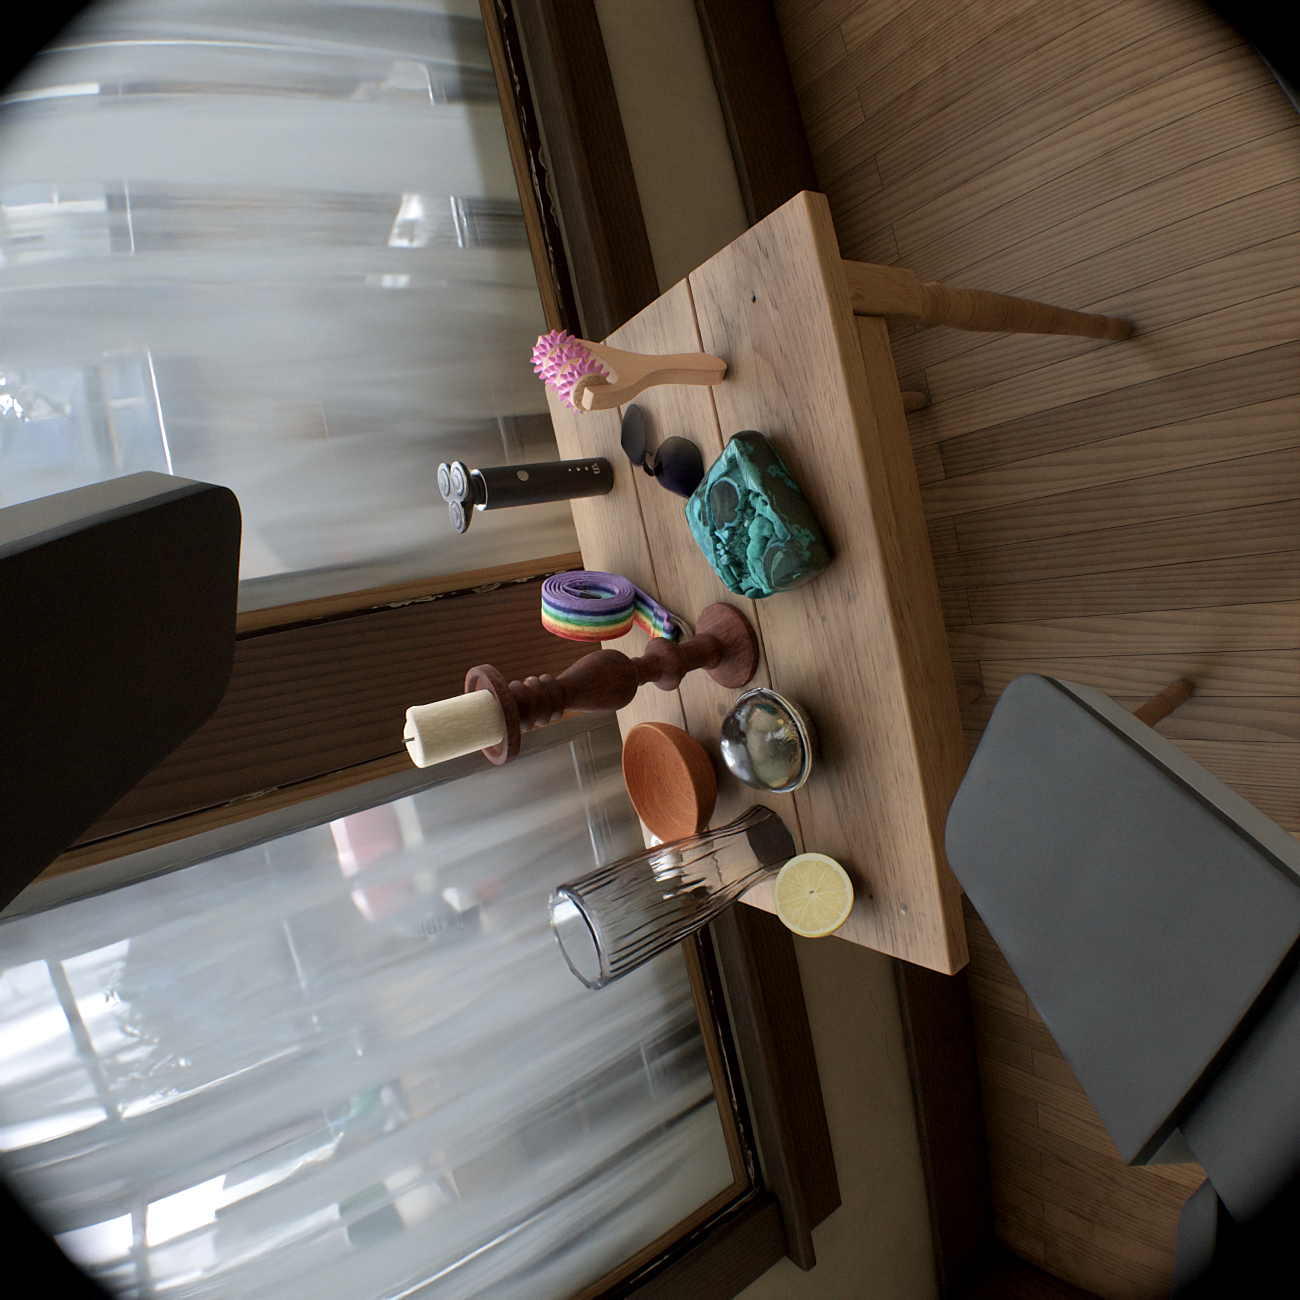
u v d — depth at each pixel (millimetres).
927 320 615
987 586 1089
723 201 1066
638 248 955
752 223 1082
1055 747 62
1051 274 905
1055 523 983
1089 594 965
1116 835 52
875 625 504
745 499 532
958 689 1122
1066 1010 53
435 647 778
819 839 598
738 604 617
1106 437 901
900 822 524
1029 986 57
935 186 1002
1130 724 59
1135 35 732
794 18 1109
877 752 528
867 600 505
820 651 552
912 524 566
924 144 997
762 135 1096
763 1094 976
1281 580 770
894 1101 1177
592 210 878
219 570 62
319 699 712
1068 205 864
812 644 557
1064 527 974
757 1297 998
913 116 998
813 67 1108
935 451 1110
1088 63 789
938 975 1222
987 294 645
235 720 669
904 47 976
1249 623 808
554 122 879
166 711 57
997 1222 1307
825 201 480
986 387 1019
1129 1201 1058
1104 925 51
